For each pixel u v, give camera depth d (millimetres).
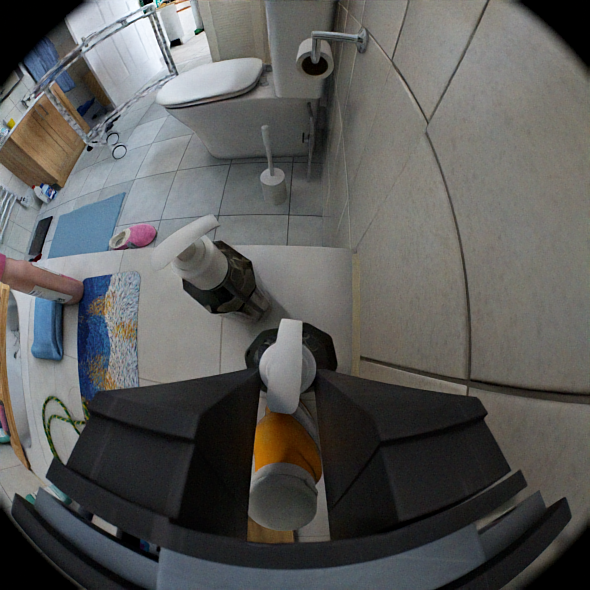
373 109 199
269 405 94
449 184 94
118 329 278
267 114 669
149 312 286
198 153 990
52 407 240
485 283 74
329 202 653
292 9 231
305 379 107
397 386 61
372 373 218
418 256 136
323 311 291
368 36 151
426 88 89
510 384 55
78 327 275
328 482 65
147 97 1169
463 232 88
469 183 78
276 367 96
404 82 116
